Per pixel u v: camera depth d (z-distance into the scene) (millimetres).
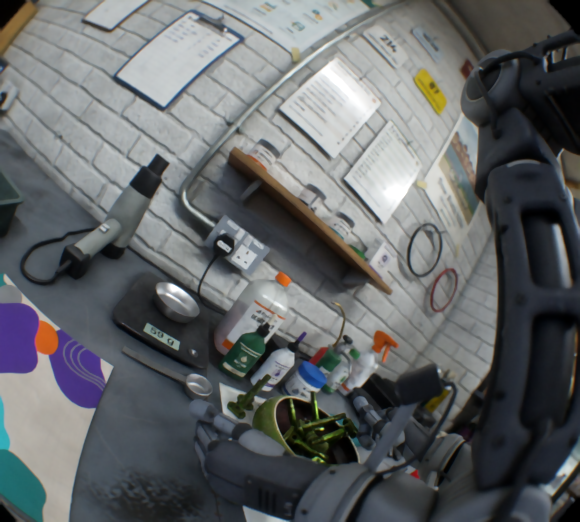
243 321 416
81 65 298
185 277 588
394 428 101
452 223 831
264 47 463
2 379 63
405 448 176
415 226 771
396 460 388
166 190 514
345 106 569
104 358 204
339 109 568
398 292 826
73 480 60
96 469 88
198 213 531
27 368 99
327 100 551
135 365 238
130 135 441
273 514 87
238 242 565
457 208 821
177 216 541
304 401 335
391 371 967
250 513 141
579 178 599
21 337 113
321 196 540
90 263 321
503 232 90
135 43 343
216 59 436
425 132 681
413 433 184
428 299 903
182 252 569
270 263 648
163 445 167
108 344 228
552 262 63
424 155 705
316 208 550
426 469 138
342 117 577
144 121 443
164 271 540
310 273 693
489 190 113
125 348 244
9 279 132
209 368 353
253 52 461
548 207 69
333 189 642
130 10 267
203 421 162
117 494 82
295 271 677
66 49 235
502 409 52
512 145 90
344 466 102
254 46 455
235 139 529
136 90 399
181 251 568
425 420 631
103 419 139
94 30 252
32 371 103
